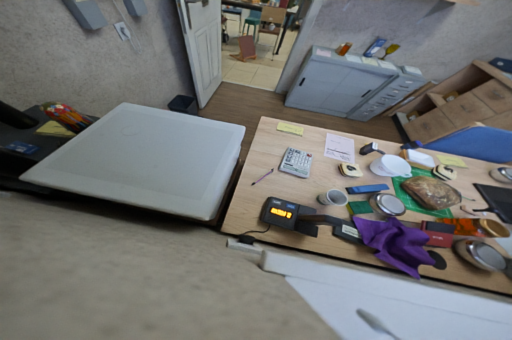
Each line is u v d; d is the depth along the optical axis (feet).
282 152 2.173
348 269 0.668
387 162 2.131
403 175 1.959
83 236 0.587
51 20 1.910
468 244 1.539
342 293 0.614
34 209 0.877
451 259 1.562
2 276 0.273
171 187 1.076
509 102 3.760
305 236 1.542
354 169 1.952
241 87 7.318
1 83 1.721
